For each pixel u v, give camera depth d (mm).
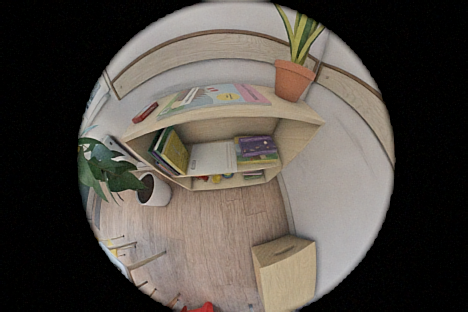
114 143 278
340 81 104
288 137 405
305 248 246
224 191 744
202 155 496
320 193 328
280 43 122
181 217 592
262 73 259
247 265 408
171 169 358
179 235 504
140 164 650
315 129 231
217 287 258
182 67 188
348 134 162
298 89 169
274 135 546
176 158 351
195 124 424
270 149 442
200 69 218
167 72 180
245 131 527
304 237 372
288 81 162
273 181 804
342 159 206
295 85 161
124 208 466
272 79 281
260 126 502
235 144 499
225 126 474
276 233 555
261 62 215
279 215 638
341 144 205
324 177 310
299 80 142
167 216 573
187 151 512
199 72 228
